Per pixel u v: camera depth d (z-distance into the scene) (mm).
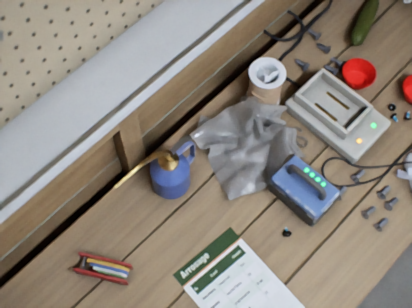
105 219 1142
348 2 1384
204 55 1096
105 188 1245
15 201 668
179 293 1079
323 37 1338
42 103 739
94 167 1136
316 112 1189
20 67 674
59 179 986
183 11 804
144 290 1081
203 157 1202
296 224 1138
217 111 1250
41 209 1083
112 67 763
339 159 1200
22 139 716
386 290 1956
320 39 1335
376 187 1173
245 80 1285
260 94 1194
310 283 1087
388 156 1203
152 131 1233
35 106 737
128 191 1168
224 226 1136
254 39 1322
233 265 1101
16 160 703
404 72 1296
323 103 1222
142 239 1126
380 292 1953
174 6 808
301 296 1076
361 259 1107
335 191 1102
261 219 1143
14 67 666
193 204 1156
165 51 774
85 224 1138
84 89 748
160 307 1067
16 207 679
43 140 715
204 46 776
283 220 1142
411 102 1241
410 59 1314
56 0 645
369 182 1178
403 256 2008
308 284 1086
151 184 1175
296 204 1115
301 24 1348
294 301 1071
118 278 1062
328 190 1103
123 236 1127
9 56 647
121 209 1152
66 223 1211
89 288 1082
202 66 1206
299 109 1216
